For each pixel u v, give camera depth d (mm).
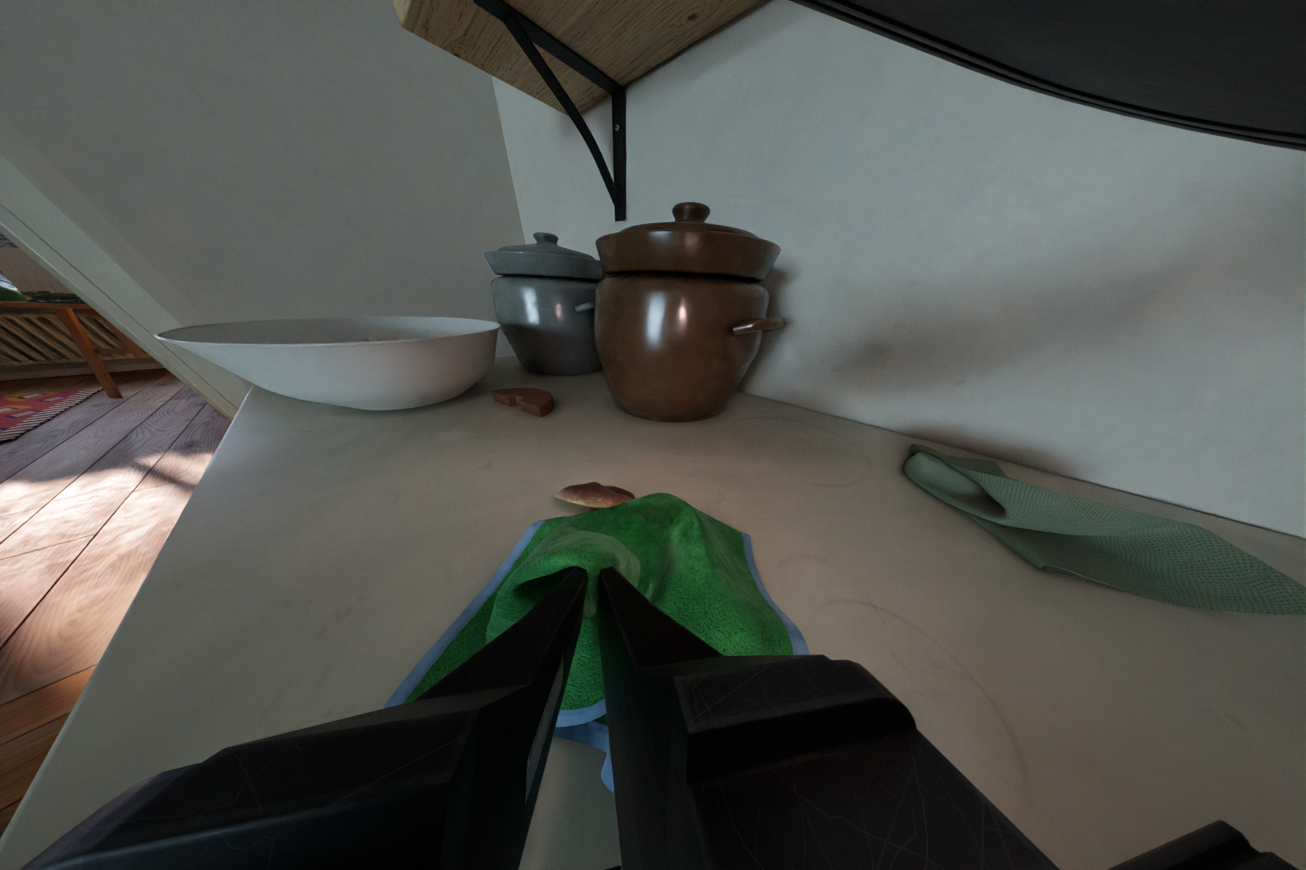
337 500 193
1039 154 206
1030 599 150
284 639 118
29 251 387
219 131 380
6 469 1177
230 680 105
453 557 157
